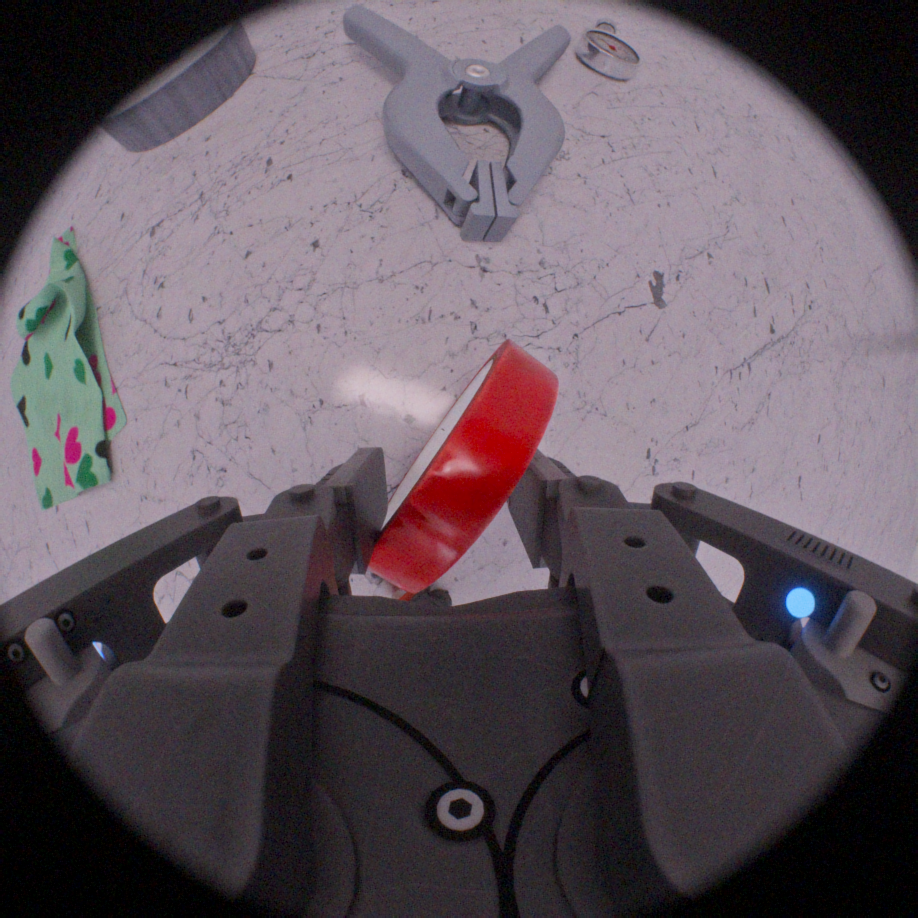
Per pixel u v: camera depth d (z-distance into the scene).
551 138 0.126
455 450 0.075
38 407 0.123
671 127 0.155
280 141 0.133
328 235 0.148
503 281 0.161
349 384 0.160
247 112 0.124
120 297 0.134
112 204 0.119
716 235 0.170
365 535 0.077
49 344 0.118
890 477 0.241
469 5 0.120
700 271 0.172
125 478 0.149
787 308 0.184
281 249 0.146
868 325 0.203
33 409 0.121
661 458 0.183
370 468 0.085
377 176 0.145
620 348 0.172
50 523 0.142
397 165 0.145
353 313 0.155
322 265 0.150
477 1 0.120
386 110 0.112
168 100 0.085
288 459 0.161
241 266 0.144
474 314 0.162
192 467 0.155
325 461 0.163
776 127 0.160
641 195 0.161
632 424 0.178
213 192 0.133
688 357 0.178
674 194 0.163
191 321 0.144
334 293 0.153
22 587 0.139
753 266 0.176
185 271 0.139
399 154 0.131
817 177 0.173
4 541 0.132
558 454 0.176
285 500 0.057
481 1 0.120
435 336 0.161
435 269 0.157
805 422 0.198
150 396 0.146
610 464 0.180
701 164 0.161
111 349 0.137
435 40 0.128
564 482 0.065
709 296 0.174
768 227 0.173
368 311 0.156
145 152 0.115
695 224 0.167
